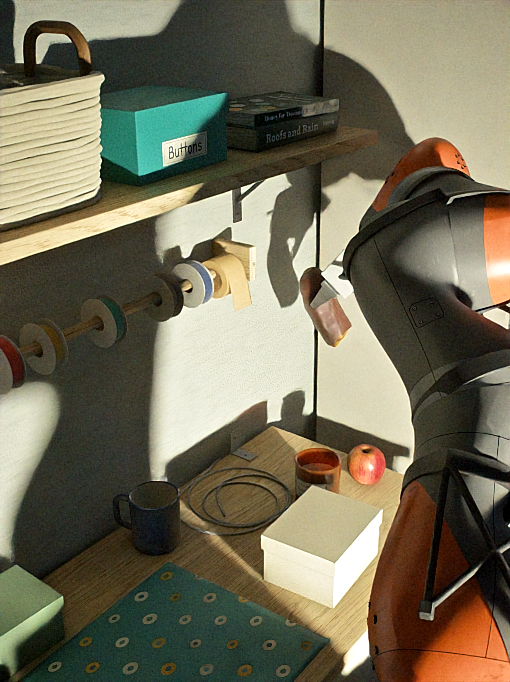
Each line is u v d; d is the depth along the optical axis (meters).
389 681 0.702
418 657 0.678
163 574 1.347
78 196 0.967
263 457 1.657
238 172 1.129
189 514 1.491
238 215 1.533
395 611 0.703
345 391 1.832
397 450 1.798
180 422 1.552
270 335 1.715
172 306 1.313
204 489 1.560
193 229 1.453
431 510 0.741
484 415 0.784
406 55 1.498
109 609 1.276
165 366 1.481
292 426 1.869
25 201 0.906
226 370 1.626
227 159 1.198
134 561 1.377
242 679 1.151
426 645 0.678
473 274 0.915
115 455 1.434
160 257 1.405
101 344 1.255
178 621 1.252
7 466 1.253
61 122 0.913
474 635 0.667
